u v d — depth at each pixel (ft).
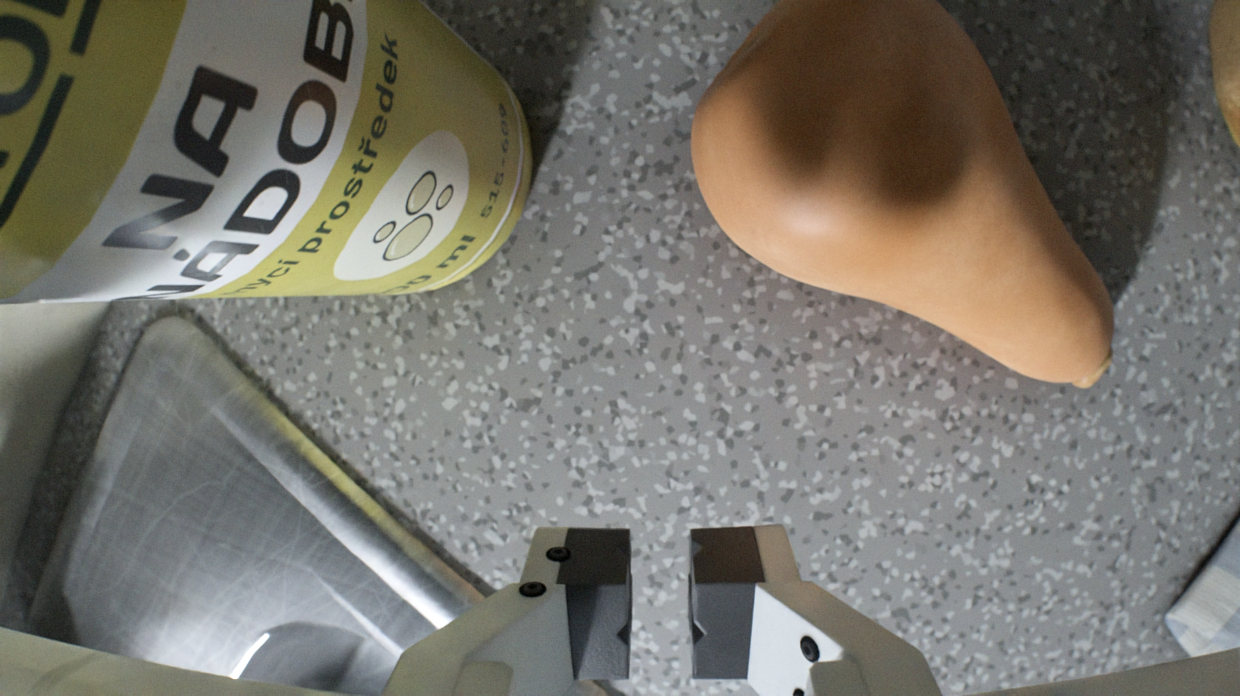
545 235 0.604
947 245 0.390
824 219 0.383
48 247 0.181
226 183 0.233
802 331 0.578
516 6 0.588
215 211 0.240
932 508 0.573
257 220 0.269
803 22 0.375
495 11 0.591
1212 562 0.517
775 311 0.580
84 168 0.169
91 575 0.730
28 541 0.758
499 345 0.620
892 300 0.450
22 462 0.706
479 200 0.475
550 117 0.593
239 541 0.680
